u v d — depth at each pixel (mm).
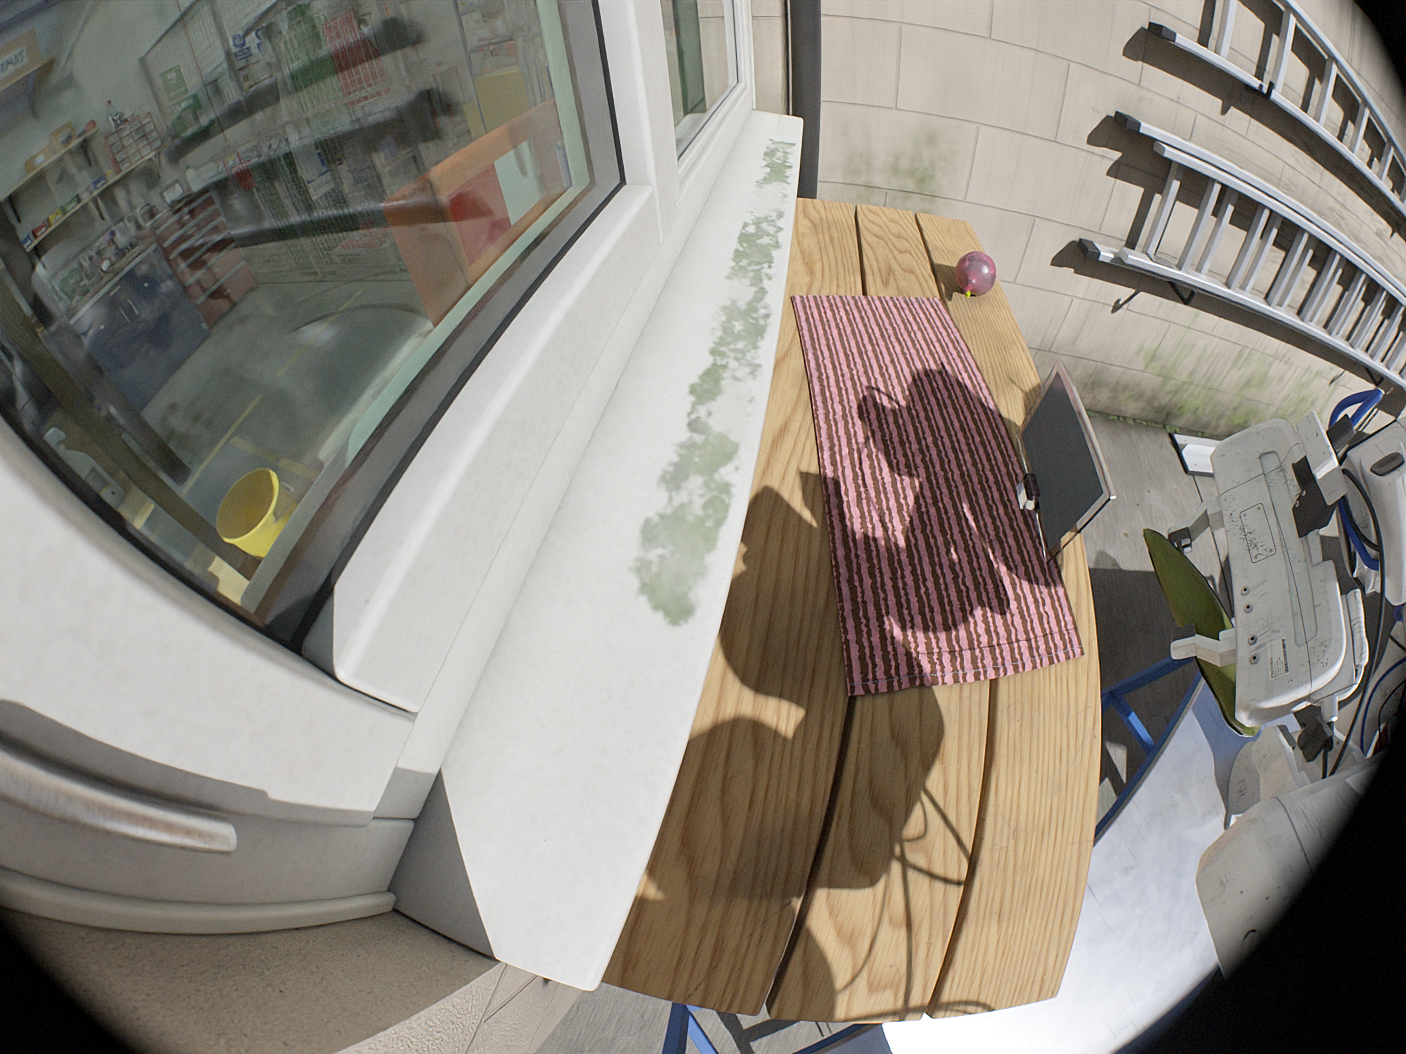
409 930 118
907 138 1013
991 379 554
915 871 219
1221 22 326
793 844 260
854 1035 170
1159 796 234
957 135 952
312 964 62
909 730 305
